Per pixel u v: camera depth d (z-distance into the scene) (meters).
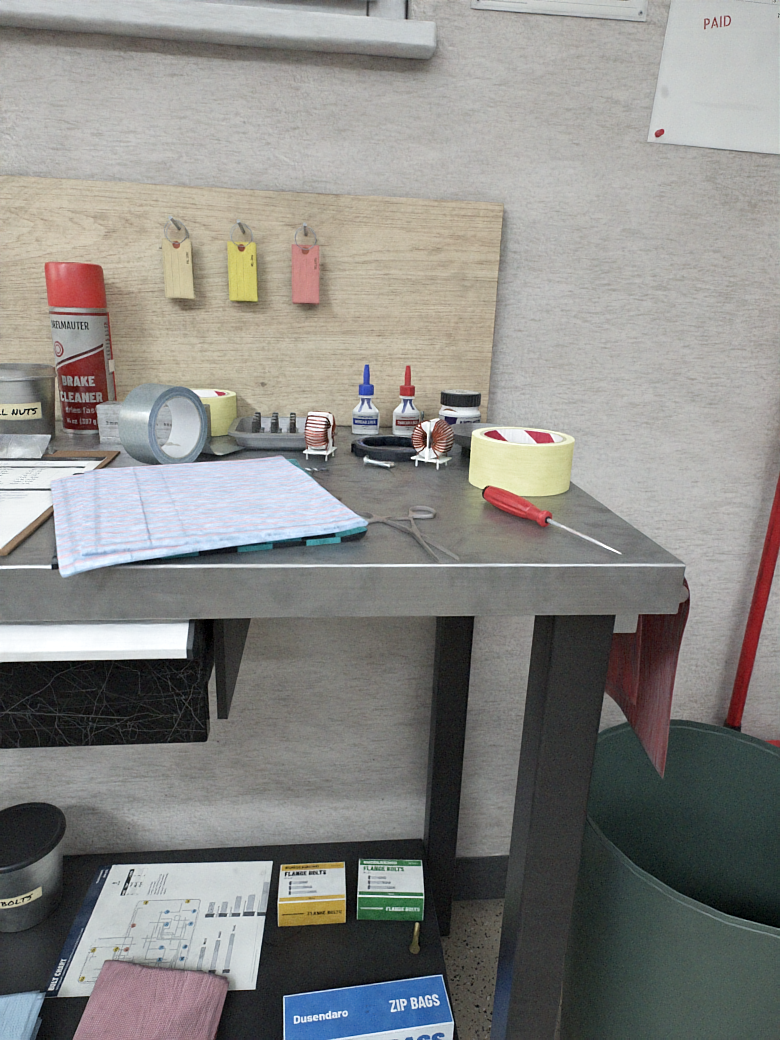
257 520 0.494
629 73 0.873
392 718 1.137
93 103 0.828
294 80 0.840
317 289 0.872
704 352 0.995
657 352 0.988
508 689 1.141
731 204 0.935
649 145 0.902
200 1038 0.827
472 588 0.464
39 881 0.969
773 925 0.927
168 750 1.115
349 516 0.506
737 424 1.034
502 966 0.659
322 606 0.458
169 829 1.162
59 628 0.453
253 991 0.908
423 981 0.850
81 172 0.849
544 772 0.555
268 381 0.927
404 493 0.625
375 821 1.199
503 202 0.906
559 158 0.896
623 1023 0.768
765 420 1.036
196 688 0.490
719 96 0.890
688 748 0.961
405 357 0.934
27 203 0.835
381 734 1.145
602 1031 0.802
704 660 1.160
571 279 0.945
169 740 0.501
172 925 0.998
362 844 1.158
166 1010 0.856
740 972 0.665
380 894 1.007
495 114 0.873
